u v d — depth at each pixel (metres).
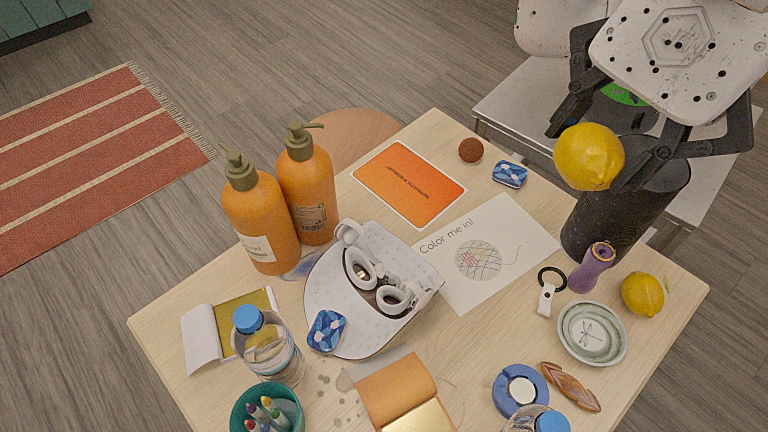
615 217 0.588
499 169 0.797
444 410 0.574
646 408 1.060
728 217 1.382
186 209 1.430
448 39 1.965
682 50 0.291
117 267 1.308
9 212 1.427
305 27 2.037
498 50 1.911
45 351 1.162
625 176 0.338
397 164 0.828
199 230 1.381
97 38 2.008
